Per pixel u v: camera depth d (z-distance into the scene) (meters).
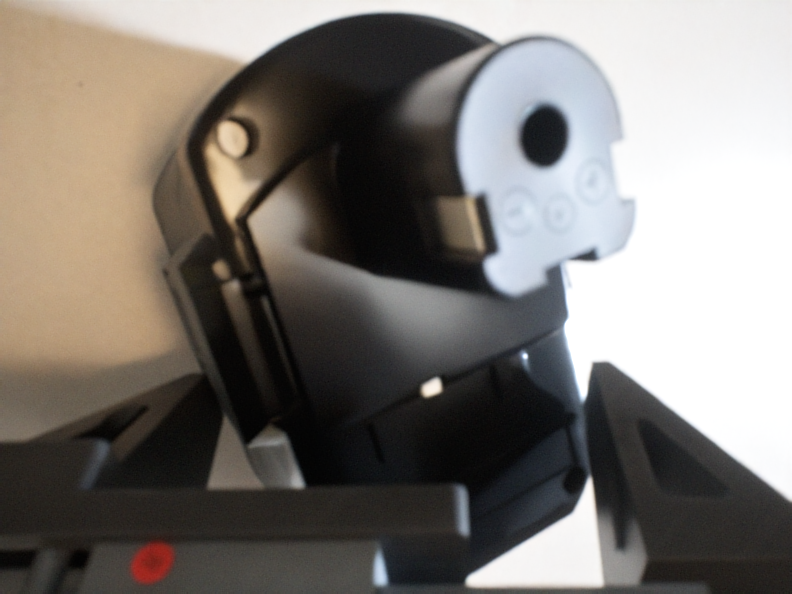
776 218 0.266
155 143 0.164
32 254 0.156
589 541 0.247
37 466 0.099
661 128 0.234
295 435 0.123
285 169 0.114
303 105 0.115
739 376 0.270
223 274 0.114
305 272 0.112
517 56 0.076
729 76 0.244
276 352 0.115
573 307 0.228
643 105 0.229
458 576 0.094
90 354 0.165
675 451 0.122
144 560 0.088
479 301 0.128
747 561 0.104
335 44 0.116
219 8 0.166
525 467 0.145
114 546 0.090
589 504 0.245
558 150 0.082
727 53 0.242
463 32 0.126
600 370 0.137
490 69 0.075
